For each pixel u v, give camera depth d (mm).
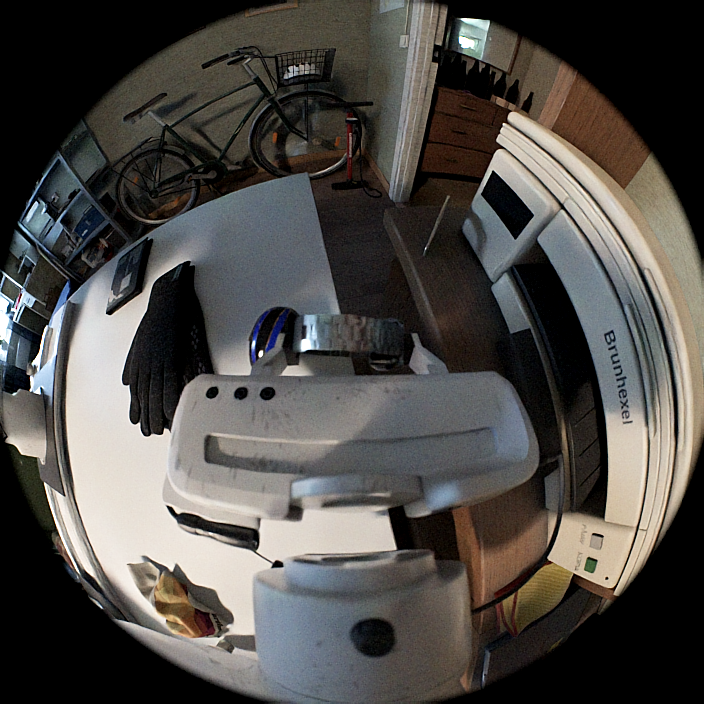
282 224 264
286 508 73
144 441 182
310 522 170
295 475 83
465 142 833
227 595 130
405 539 730
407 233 220
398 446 97
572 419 120
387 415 105
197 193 1062
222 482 76
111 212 777
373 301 1021
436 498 74
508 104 541
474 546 146
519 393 146
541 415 130
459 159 965
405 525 750
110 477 160
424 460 91
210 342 217
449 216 232
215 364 211
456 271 208
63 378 194
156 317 209
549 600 72
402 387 117
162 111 461
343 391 114
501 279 170
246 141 1053
